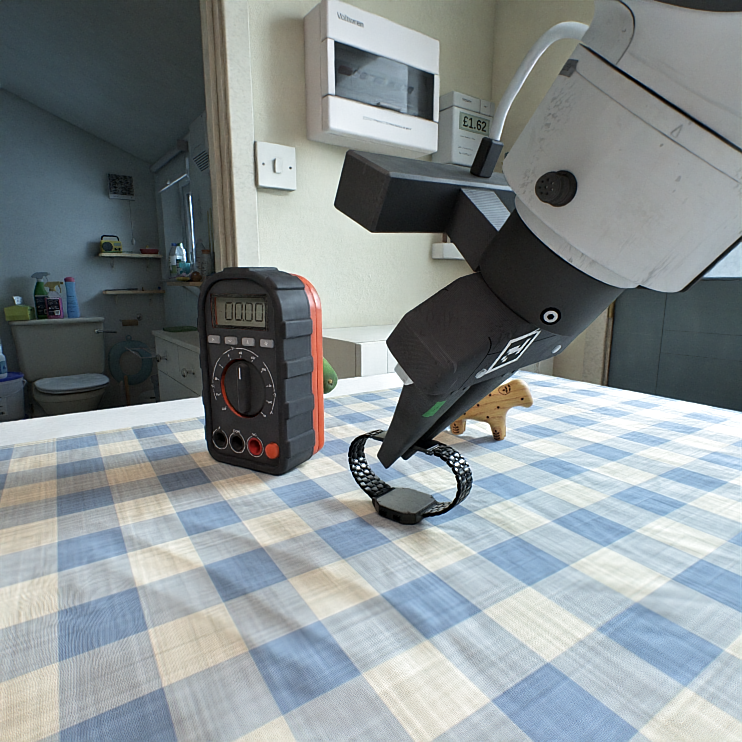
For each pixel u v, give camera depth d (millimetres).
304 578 243
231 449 391
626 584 238
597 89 147
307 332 367
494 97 1327
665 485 354
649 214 150
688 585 237
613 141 146
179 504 324
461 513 311
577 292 187
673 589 234
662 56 133
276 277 349
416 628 208
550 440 454
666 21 126
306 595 230
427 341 196
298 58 997
